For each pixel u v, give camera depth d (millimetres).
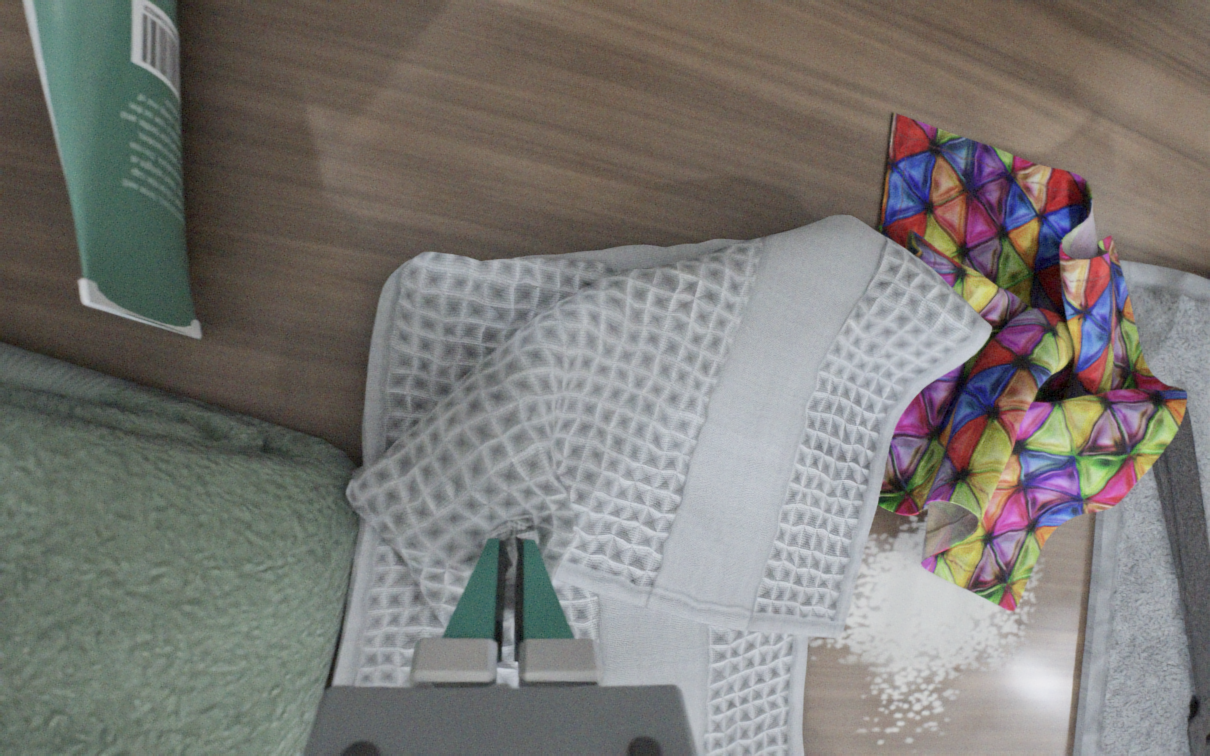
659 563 206
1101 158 263
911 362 214
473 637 134
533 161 206
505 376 166
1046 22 256
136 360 179
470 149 201
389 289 186
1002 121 250
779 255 193
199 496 148
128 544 139
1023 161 249
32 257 172
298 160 189
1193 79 277
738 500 209
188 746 148
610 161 212
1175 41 275
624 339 185
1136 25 269
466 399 167
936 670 244
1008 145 250
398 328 188
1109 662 262
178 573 144
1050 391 252
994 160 246
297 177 189
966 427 208
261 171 187
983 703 250
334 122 192
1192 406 272
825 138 230
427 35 198
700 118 219
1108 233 264
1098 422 225
